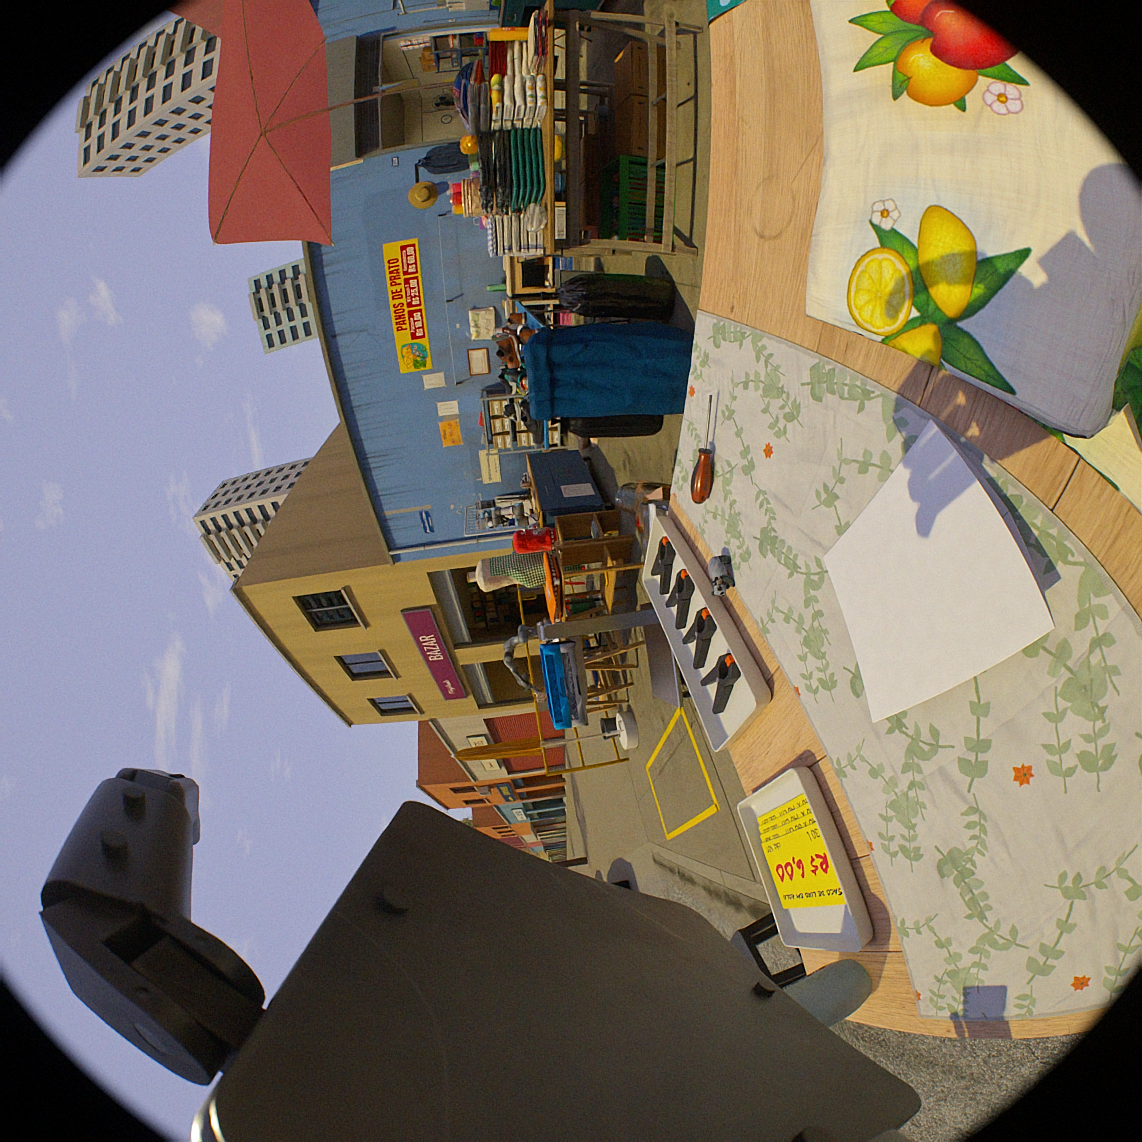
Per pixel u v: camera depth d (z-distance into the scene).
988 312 0.094
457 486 6.276
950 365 0.136
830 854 0.253
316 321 3.852
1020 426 0.106
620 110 1.084
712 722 0.528
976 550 0.138
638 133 1.110
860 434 0.235
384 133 3.323
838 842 0.261
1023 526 0.116
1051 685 0.096
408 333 4.400
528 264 4.055
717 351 0.402
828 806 0.294
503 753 3.773
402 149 2.522
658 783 3.267
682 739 2.628
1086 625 0.076
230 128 0.474
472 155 1.426
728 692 0.488
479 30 1.364
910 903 0.161
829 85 0.081
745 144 0.208
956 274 0.103
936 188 0.080
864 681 0.231
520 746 3.957
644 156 1.217
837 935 0.228
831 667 0.301
